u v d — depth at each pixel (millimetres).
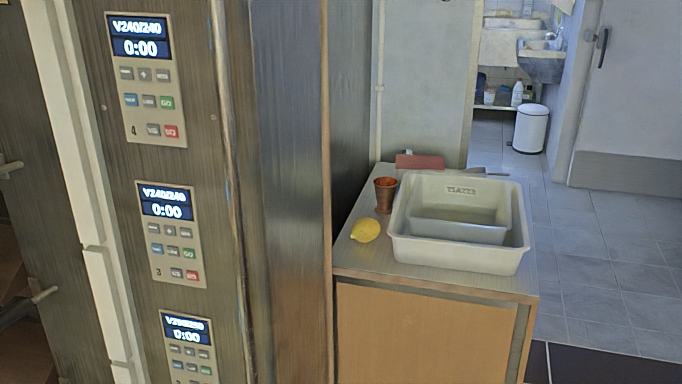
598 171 3875
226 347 1005
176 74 784
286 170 929
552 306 2777
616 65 3554
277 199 902
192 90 794
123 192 909
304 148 1013
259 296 931
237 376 1031
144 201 899
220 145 822
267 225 871
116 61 800
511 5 5286
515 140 4595
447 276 1506
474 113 5524
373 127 2318
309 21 958
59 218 1015
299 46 923
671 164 3728
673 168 3736
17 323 1317
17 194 1016
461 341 1563
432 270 1532
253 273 913
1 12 855
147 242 938
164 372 1081
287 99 895
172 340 1028
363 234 1623
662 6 3347
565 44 4080
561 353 2477
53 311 1135
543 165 4362
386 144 2336
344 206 1999
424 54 2133
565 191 3946
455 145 2260
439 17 2060
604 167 3852
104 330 1054
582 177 3922
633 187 3860
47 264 1078
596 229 3465
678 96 3539
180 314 993
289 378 1086
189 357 1036
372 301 1583
